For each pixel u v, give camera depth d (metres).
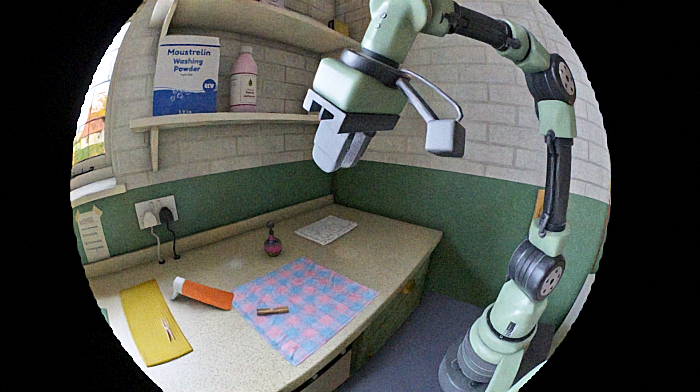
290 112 0.922
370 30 0.165
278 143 0.905
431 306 0.520
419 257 0.666
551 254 0.184
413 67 0.808
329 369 0.440
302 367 0.297
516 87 0.566
